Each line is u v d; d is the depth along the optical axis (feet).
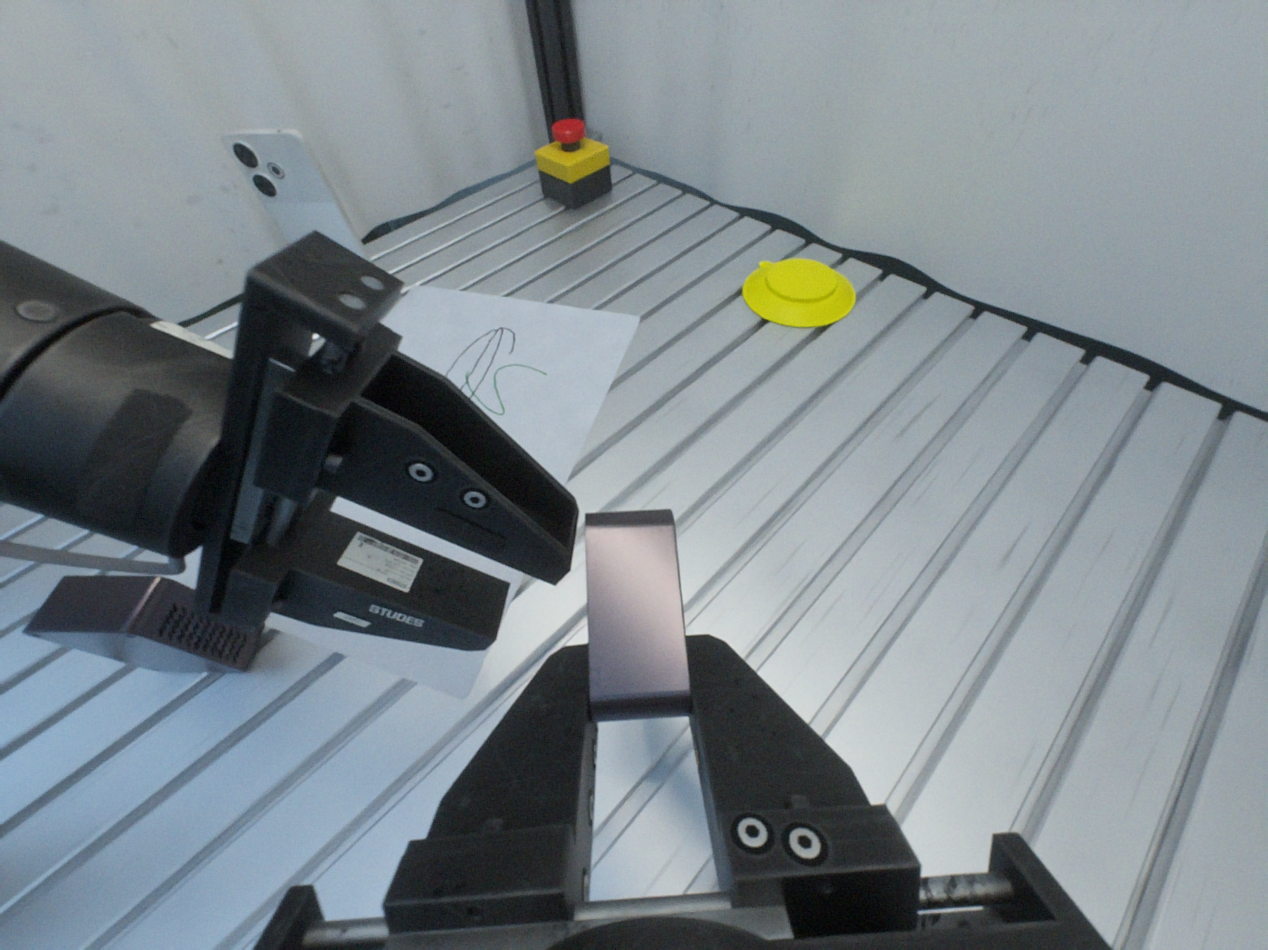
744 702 0.452
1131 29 1.018
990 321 1.473
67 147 1.380
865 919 0.297
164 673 1.024
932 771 0.831
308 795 0.876
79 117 1.371
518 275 1.801
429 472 0.399
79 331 0.363
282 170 1.380
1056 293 1.391
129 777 0.914
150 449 0.364
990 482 1.194
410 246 1.979
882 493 1.153
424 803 0.856
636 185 2.147
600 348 1.526
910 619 0.980
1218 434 1.215
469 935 0.294
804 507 1.146
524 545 0.459
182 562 0.571
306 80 1.683
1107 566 1.013
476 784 0.394
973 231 1.442
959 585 1.012
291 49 1.614
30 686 1.029
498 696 0.987
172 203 1.600
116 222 1.526
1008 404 1.282
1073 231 1.281
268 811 0.867
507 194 2.195
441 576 0.591
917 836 0.782
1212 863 0.738
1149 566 1.046
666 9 1.729
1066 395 1.327
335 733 0.934
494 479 0.502
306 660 1.019
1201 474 1.143
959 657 0.932
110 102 1.402
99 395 0.355
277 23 1.558
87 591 0.836
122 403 0.360
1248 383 1.204
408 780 0.912
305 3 1.570
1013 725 0.861
